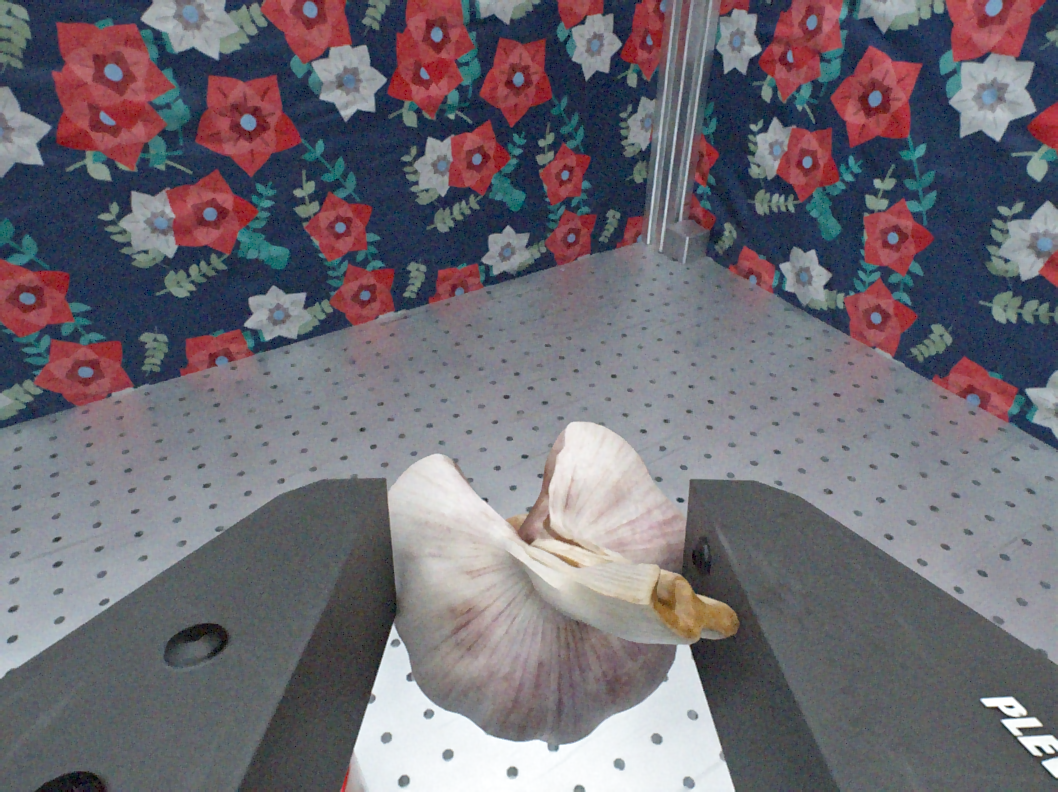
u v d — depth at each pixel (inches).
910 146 21.70
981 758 2.18
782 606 2.90
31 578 17.69
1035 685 2.49
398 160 24.52
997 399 21.94
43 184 19.52
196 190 21.63
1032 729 2.29
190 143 20.84
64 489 20.23
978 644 2.69
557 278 30.22
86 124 19.28
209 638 2.66
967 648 2.67
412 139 24.37
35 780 2.13
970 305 21.69
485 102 25.05
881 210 23.25
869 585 3.05
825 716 2.33
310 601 2.95
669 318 27.35
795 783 2.41
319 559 3.26
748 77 26.25
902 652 2.64
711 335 26.30
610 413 22.61
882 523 18.65
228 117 20.99
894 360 24.72
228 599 2.98
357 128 23.17
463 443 21.54
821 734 2.26
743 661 3.01
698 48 27.21
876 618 2.83
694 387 23.77
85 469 20.90
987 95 19.36
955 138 20.46
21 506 19.72
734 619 3.02
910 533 18.36
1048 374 20.37
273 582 3.09
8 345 21.30
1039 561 17.57
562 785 13.45
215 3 19.30
